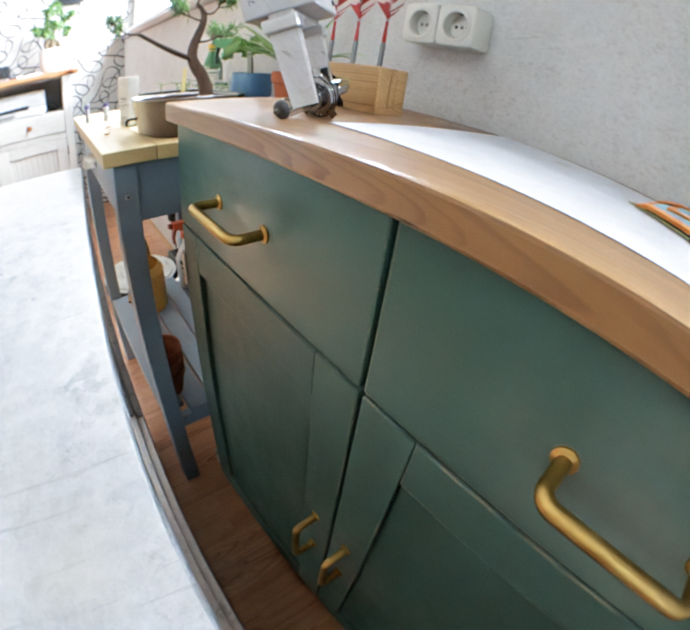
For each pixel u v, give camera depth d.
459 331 0.196
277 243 0.309
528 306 0.161
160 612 0.108
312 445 0.386
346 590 0.492
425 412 0.237
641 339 0.115
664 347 0.108
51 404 0.172
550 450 0.172
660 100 0.297
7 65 1.342
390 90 0.403
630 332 0.118
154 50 1.375
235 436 0.659
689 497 0.117
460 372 0.205
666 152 0.316
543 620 0.216
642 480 0.135
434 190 0.166
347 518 0.386
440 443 0.235
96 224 0.897
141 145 0.442
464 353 0.198
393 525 0.333
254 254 0.347
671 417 0.120
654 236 0.184
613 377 0.138
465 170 0.212
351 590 0.500
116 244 1.838
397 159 0.206
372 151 0.215
